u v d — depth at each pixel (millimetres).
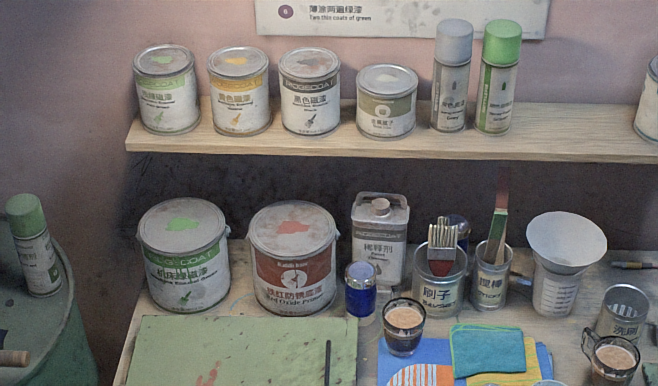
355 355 1641
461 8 1596
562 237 1761
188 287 1743
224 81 1568
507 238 1934
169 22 1651
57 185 1909
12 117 1805
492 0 1583
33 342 1657
